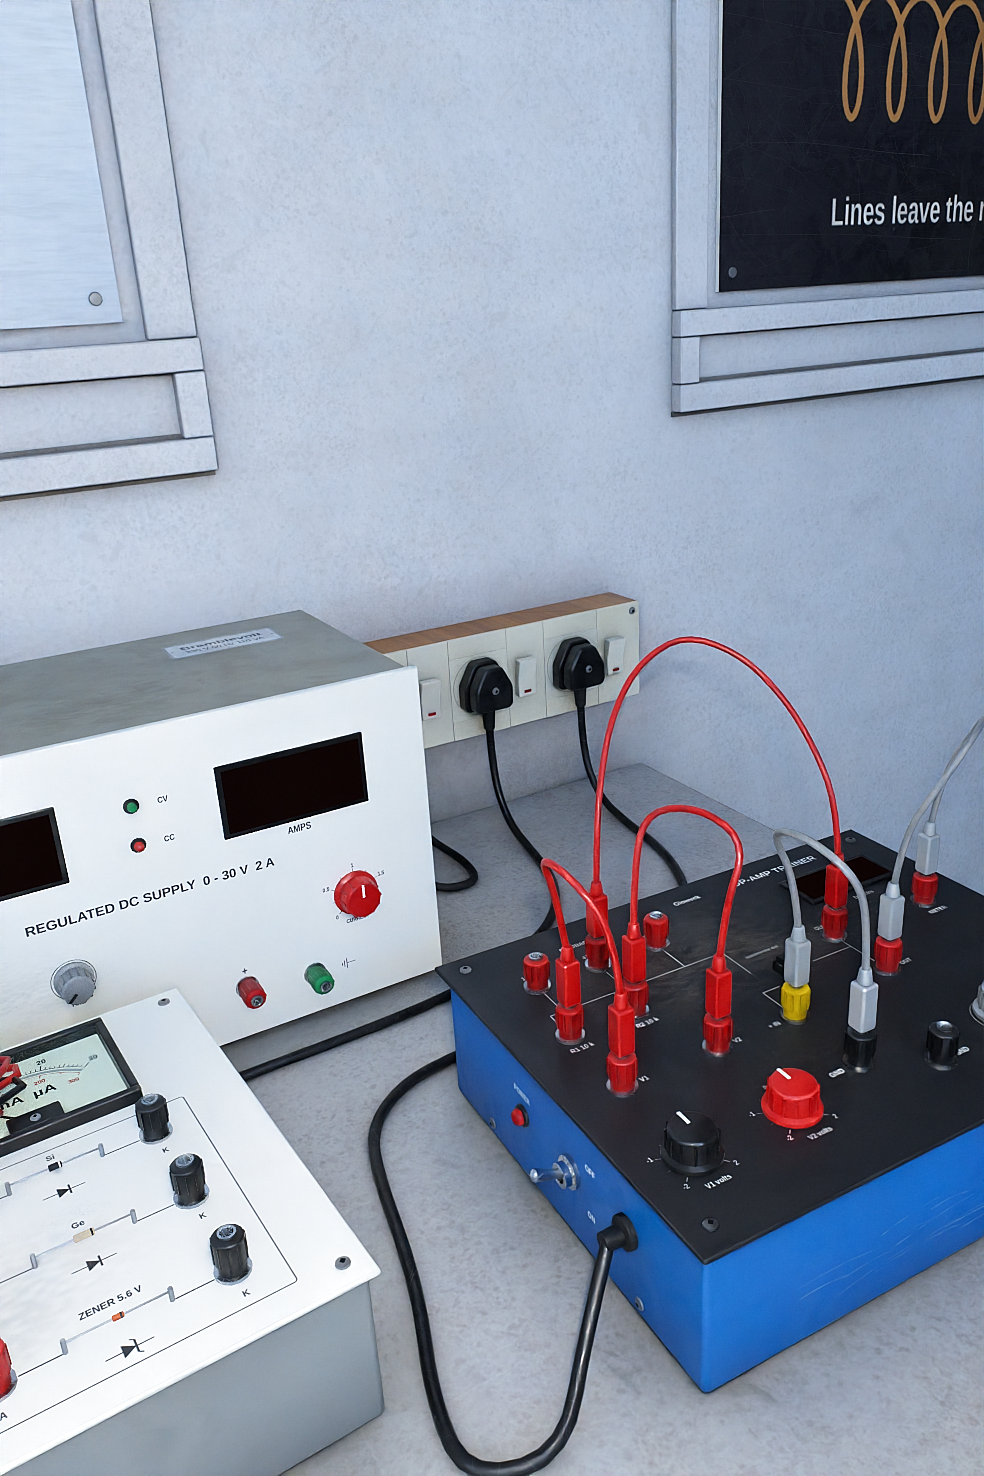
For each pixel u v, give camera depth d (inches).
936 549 45.37
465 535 34.58
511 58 31.05
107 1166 18.01
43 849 22.14
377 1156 21.98
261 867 24.71
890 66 37.24
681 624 39.87
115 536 29.47
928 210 39.83
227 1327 15.04
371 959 26.88
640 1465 16.18
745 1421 16.72
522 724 37.68
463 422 33.46
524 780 38.40
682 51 33.24
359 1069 24.87
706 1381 16.76
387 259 30.94
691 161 34.44
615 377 35.62
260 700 23.66
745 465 39.25
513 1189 21.30
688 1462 16.19
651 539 38.14
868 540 43.30
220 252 28.75
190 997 24.76
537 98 31.74
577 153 32.81
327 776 24.80
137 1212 17.05
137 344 27.92
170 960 24.27
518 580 35.99
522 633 34.75
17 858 21.93
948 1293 18.61
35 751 21.62
